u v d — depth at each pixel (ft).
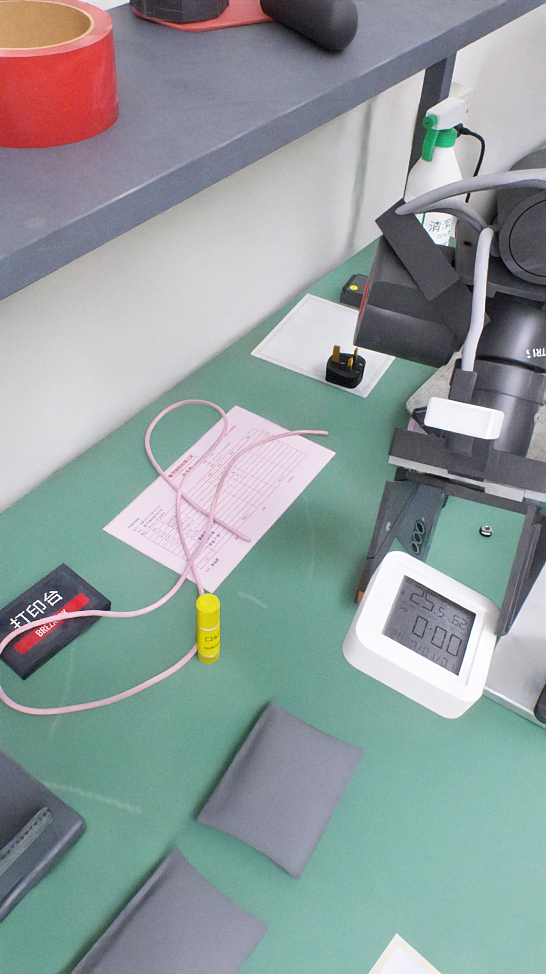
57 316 2.892
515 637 2.527
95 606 2.532
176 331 3.522
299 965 1.927
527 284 1.570
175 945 1.854
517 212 1.473
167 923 1.887
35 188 1.404
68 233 1.343
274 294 4.050
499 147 5.566
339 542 2.814
